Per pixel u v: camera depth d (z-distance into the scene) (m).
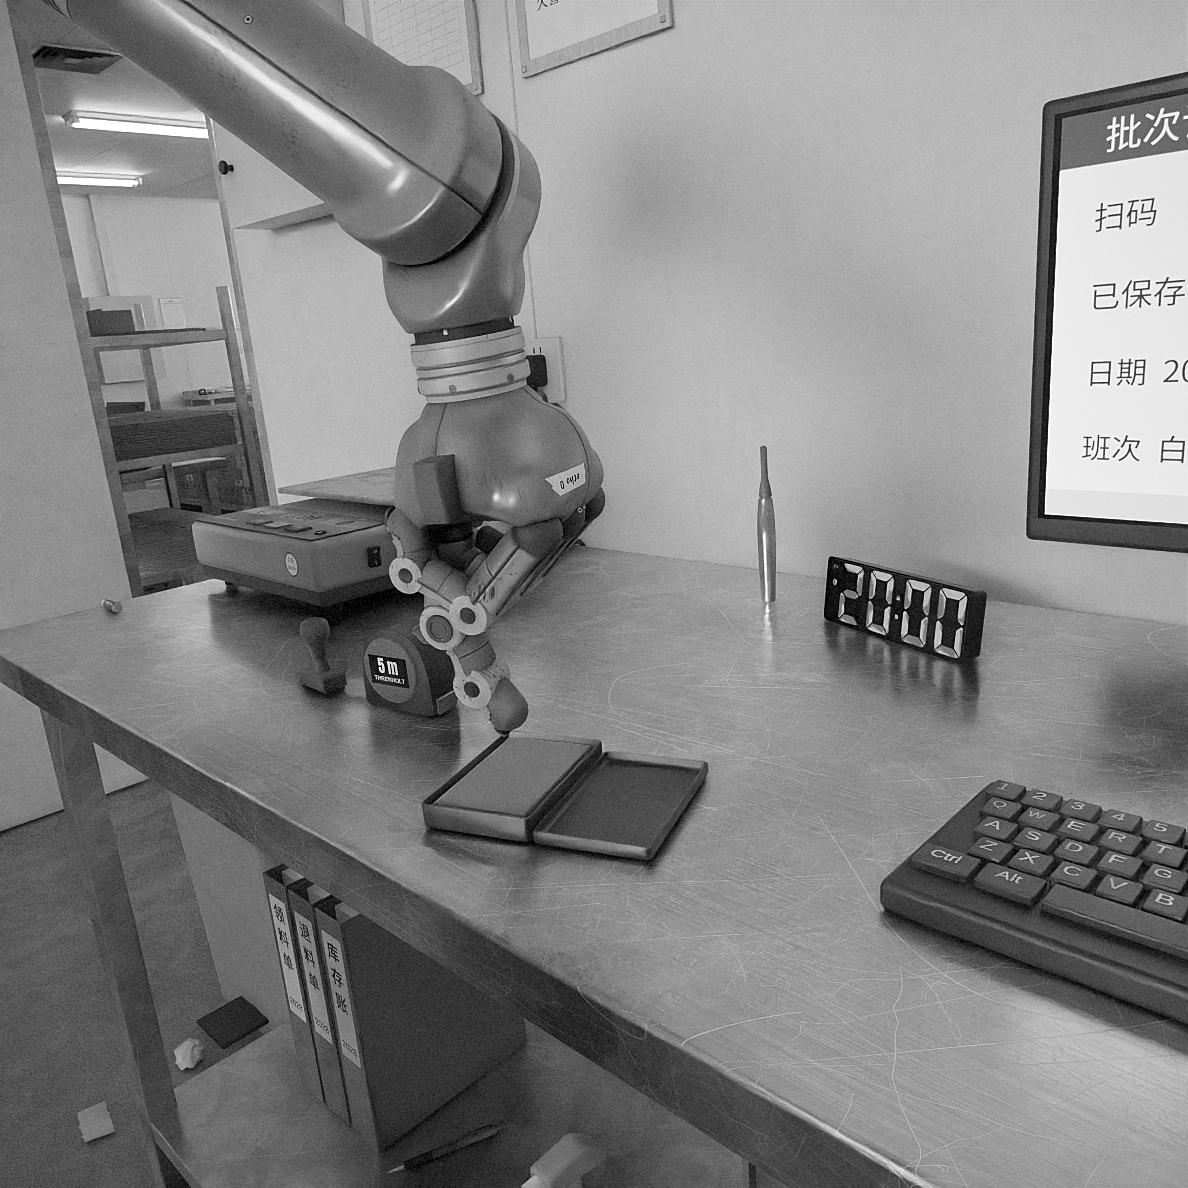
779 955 0.434
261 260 1.754
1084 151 0.633
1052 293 0.667
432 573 0.522
